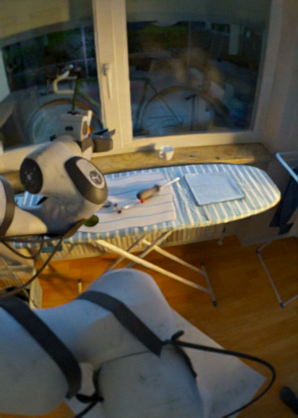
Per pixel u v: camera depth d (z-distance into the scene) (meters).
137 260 1.184
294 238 1.950
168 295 1.632
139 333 0.230
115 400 0.189
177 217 0.939
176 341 0.246
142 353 0.220
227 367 0.516
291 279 1.670
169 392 0.193
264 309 1.519
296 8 0.751
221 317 1.502
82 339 0.194
